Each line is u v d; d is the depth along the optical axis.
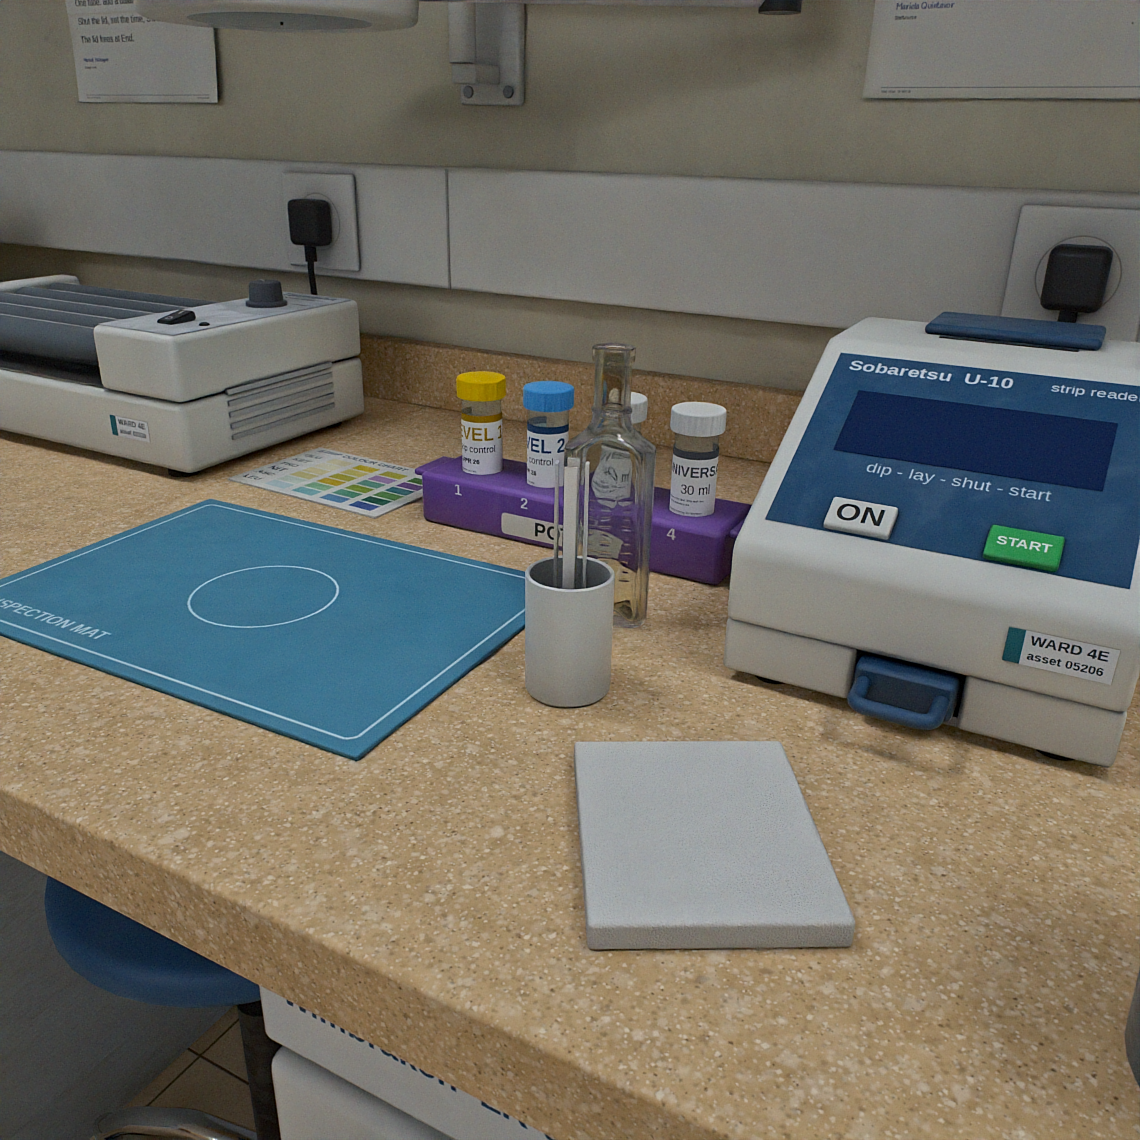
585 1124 0.307
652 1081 0.293
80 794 0.413
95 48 1.062
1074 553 0.429
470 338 0.966
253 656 0.516
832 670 0.476
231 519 0.694
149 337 0.732
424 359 0.973
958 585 0.434
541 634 0.467
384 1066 0.413
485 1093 0.326
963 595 0.432
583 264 0.828
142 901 0.392
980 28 0.677
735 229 0.758
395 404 0.999
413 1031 0.334
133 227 1.063
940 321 0.571
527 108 0.857
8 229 1.162
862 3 0.710
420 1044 0.335
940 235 0.691
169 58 1.019
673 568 0.619
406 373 0.990
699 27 0.768
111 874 0.397
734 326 0.835
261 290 0.835
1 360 0.861
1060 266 0.637
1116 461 0.456
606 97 0.821
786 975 0.330
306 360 0.845
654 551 0.621
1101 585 0.417
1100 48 0.649
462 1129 0.402
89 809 0.404
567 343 0.917
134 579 0.601
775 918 0.337
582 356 0.914
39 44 1.106
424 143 0.917
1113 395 0.481
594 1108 0.302
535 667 0.477
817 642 0.475
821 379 0.534
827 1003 0.320
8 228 1.161
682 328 0.858
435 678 0.498
